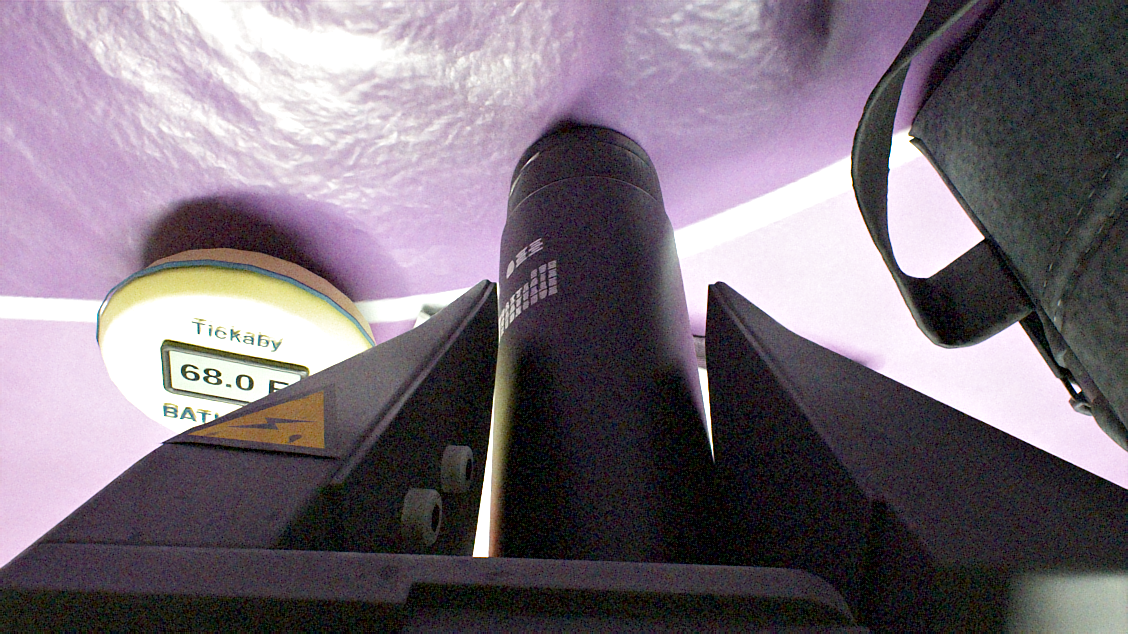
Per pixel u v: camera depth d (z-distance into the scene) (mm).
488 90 164
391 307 212
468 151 175
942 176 155
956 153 146
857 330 219
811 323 217
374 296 209
